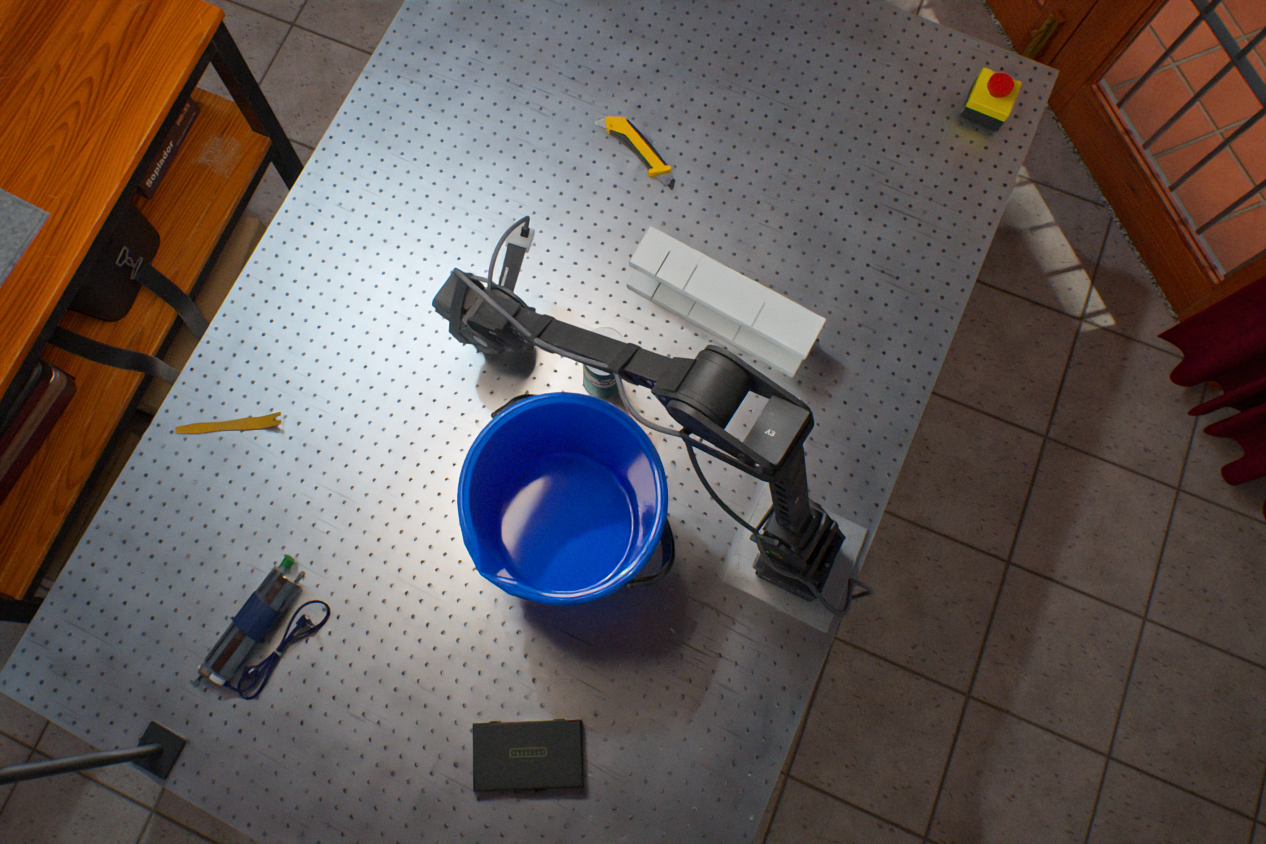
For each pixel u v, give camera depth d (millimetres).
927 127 1809
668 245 1639
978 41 1854
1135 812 2197
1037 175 2621
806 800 2227
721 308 1606
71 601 1629
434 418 1692
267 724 1566
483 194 1804
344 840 1516
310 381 1718
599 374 1551
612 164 1811
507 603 1604
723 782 1531
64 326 2013
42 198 1683
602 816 1512
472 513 1402
